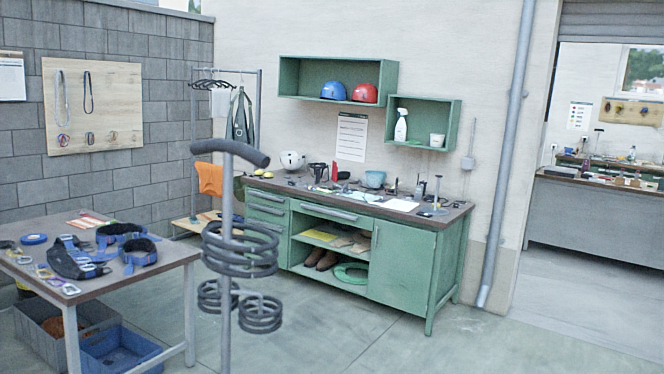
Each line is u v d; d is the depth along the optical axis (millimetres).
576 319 3509
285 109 4341
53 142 3523
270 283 3803
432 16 3426
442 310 3532
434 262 3028
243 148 1668
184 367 2636
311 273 3681
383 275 3239
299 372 2668
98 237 2477
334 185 3720
